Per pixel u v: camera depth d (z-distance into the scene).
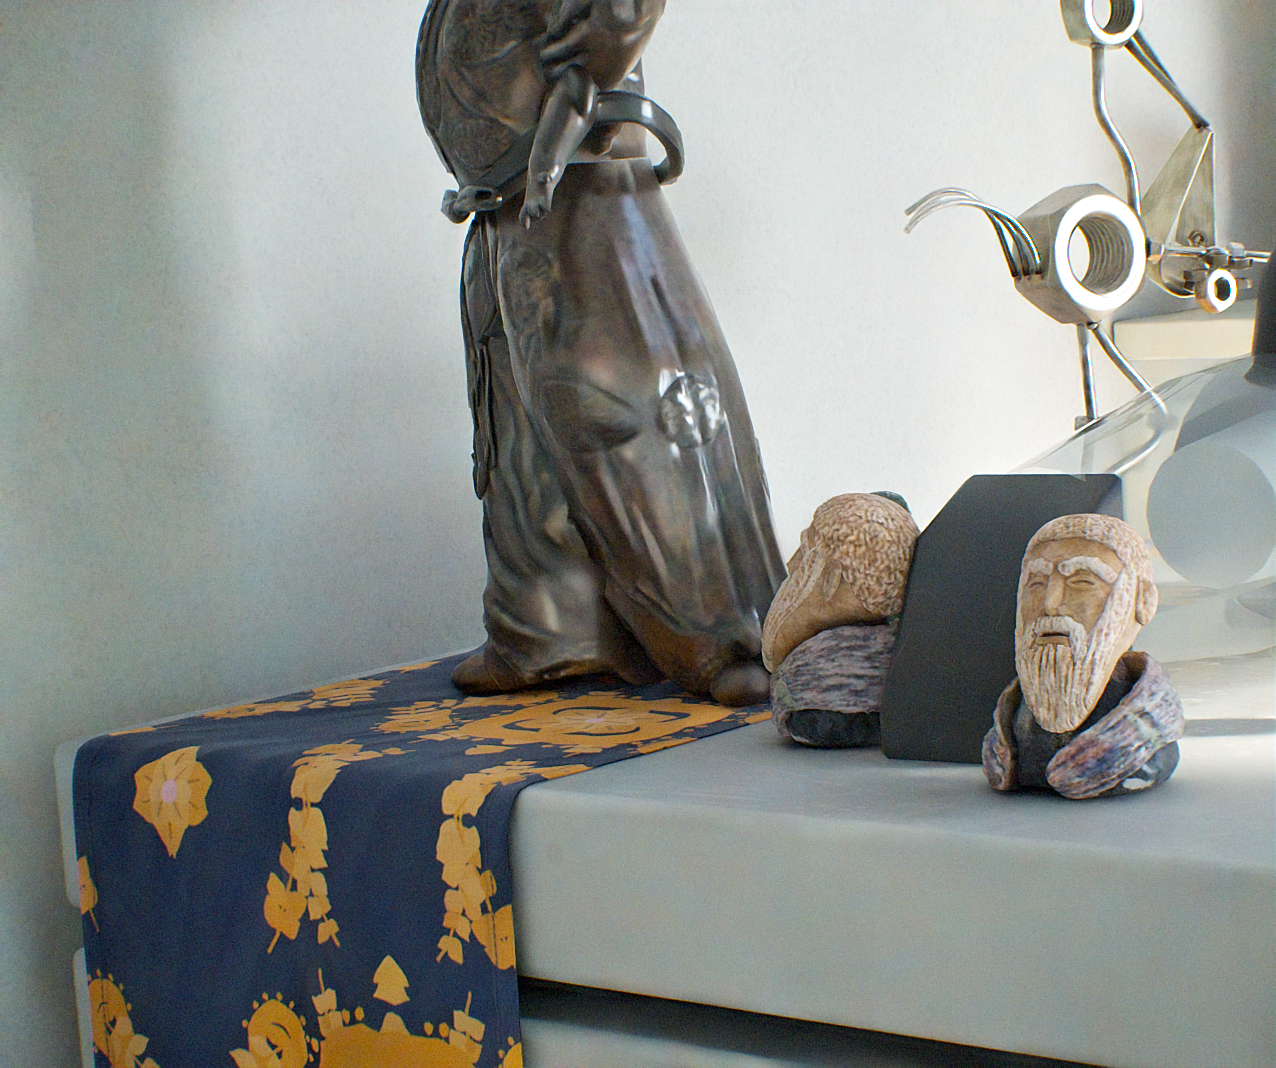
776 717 1.105
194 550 1.319
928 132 1.656
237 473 1.334
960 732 1.055
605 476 1.195
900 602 1.095
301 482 1.359
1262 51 1.876
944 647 1.067
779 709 1.101
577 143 1.174
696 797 1.034
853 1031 1.042
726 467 1.202
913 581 1.083
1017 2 1.707
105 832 1.204
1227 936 0.895
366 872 1.112
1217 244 1.847
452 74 1.214
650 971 1.040
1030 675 0.981
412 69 1.399
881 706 1.074
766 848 1.001
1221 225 1.850
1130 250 1.411
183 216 1.311
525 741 1.149
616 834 1.041
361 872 1.114
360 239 1.380
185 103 1.311
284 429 1.352
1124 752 0.977
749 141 1.557
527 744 1.143
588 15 1.169
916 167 1.650
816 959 0.993
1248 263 1.415
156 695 1.307
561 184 1.208
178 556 1.313
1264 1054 0.893
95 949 1.218
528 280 1.200
